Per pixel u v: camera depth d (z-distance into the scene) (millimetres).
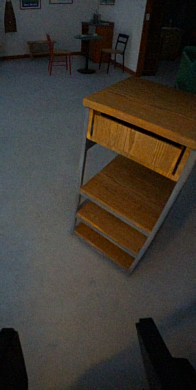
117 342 937
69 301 1121
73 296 1142
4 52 5571
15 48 5548
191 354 889
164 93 955
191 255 1254
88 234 1404
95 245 1334
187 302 1046
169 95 936
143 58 3980
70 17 5225
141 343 74
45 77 4248
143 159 817
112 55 4981
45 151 2280
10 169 2080
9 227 1562
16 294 1171
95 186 1197
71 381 840
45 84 3912
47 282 1222
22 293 1175
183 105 846
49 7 5021
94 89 3641
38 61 5352
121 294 1121
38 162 2143
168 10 5308
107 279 1203
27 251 1400
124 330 974
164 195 1100
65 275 1250
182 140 666
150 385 75
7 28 5184
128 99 898
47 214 1640
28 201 1754
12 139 2493
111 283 1180
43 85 3873
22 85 3924
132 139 819
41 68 4800
